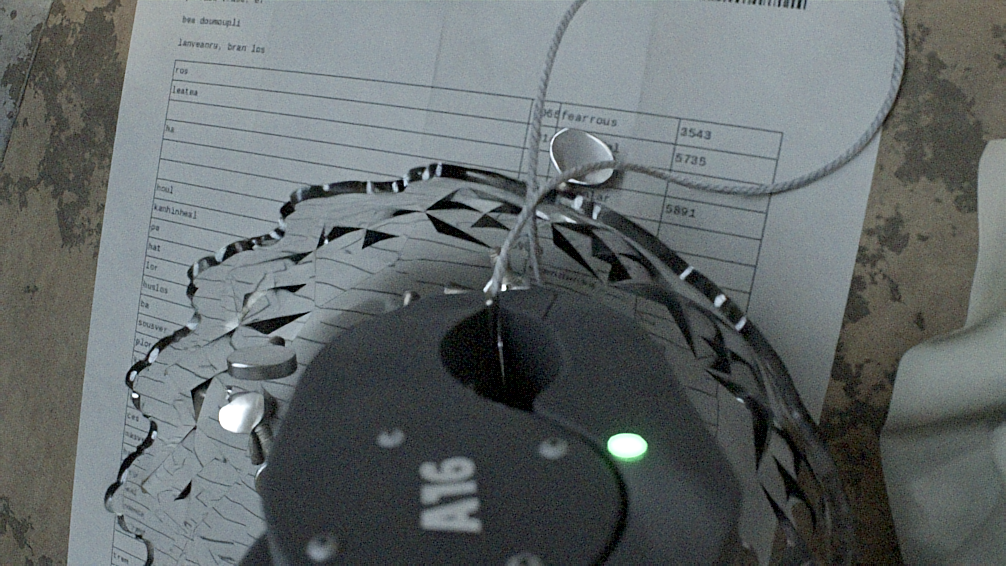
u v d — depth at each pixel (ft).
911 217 0.688
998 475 0.600
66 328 1.063
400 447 0.332
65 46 1.054
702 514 0.275
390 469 0.316
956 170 0.673
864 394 0.706
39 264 1.080
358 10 0.881
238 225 0.947
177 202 0.981
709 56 0.746
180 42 0.975
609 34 0.780
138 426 1.016
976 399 0.618
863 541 0.708
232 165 0.949
